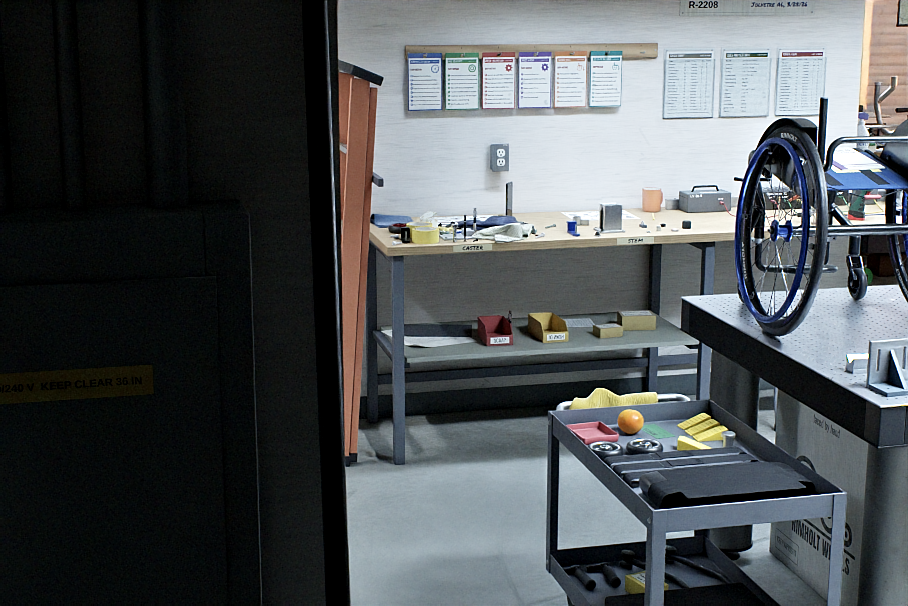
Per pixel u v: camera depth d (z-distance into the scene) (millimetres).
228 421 1439
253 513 1466
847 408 3566
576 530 4865
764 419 6083
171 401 1416
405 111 5843
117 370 1396
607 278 6216
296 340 1536
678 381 6404
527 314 6162
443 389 6143
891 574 3593
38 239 1356
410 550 4694
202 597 1468
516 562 4600
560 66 5934
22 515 1405
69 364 1384
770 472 3556
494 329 5799
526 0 5866
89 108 1433
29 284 1363
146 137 1415
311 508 1581
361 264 5390
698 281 6324
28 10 1399
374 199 5891
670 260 6270
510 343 5627
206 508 1449
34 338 1371
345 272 5359
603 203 5604
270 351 1532
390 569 4544
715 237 5586
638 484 3677
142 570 1446
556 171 6055
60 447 1399
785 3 6137
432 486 5282
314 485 1576
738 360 4172
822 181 3767
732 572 4121
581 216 5948
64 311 1372
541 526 4900
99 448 1409
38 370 1378
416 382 6107
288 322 1530
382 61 5777
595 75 5979
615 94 6018
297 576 1595
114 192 1457
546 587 4412
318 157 1407
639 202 6176
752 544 4613
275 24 1459
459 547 4719
